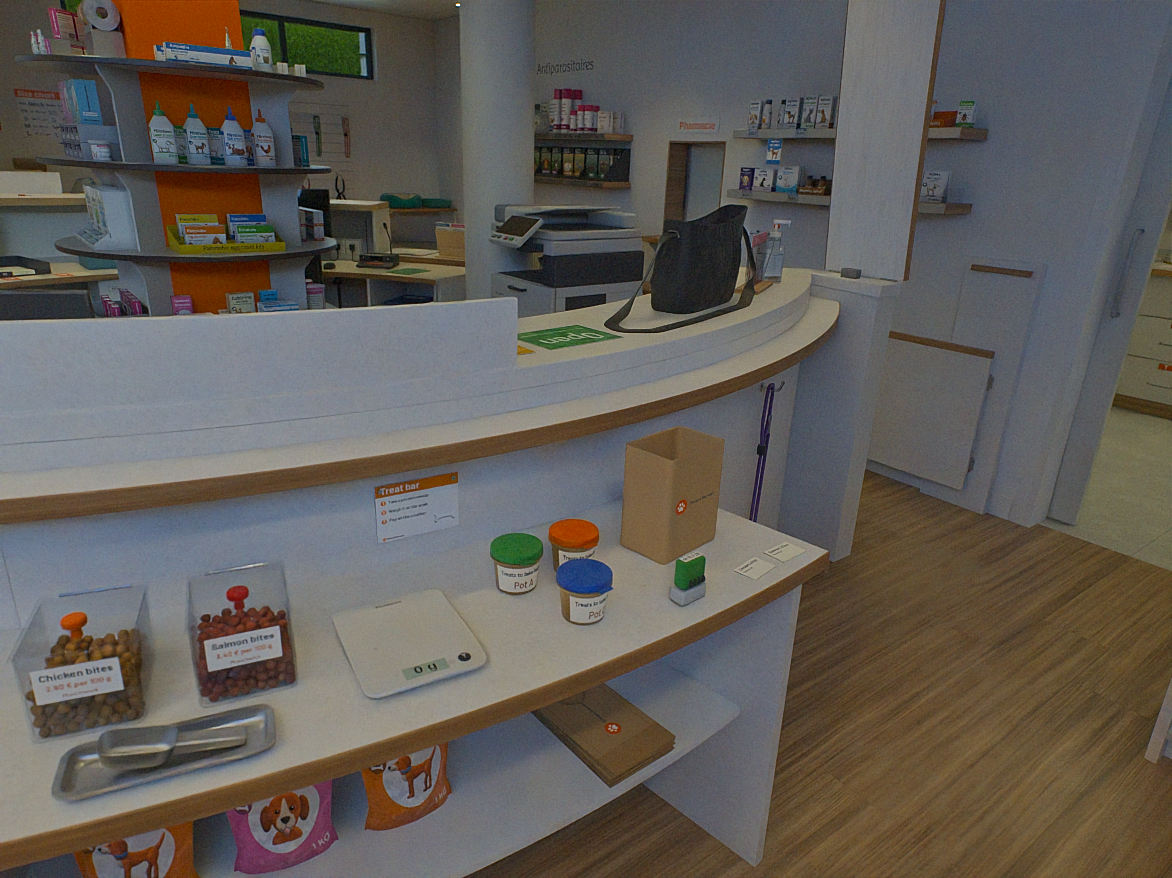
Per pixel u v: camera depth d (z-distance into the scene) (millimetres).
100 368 1071
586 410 1403
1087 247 3010
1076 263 3053
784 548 1442
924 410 3566
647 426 1636
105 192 2706
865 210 2555
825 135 3563
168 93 2767
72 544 1120
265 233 2901
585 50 5052
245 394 1157
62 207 4723
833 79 3715
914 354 3552
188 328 1096
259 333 1138
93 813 833
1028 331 3207
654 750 1463
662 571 1349
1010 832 1833
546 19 5305
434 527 1361
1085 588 2909
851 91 2480
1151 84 2779
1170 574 3038
